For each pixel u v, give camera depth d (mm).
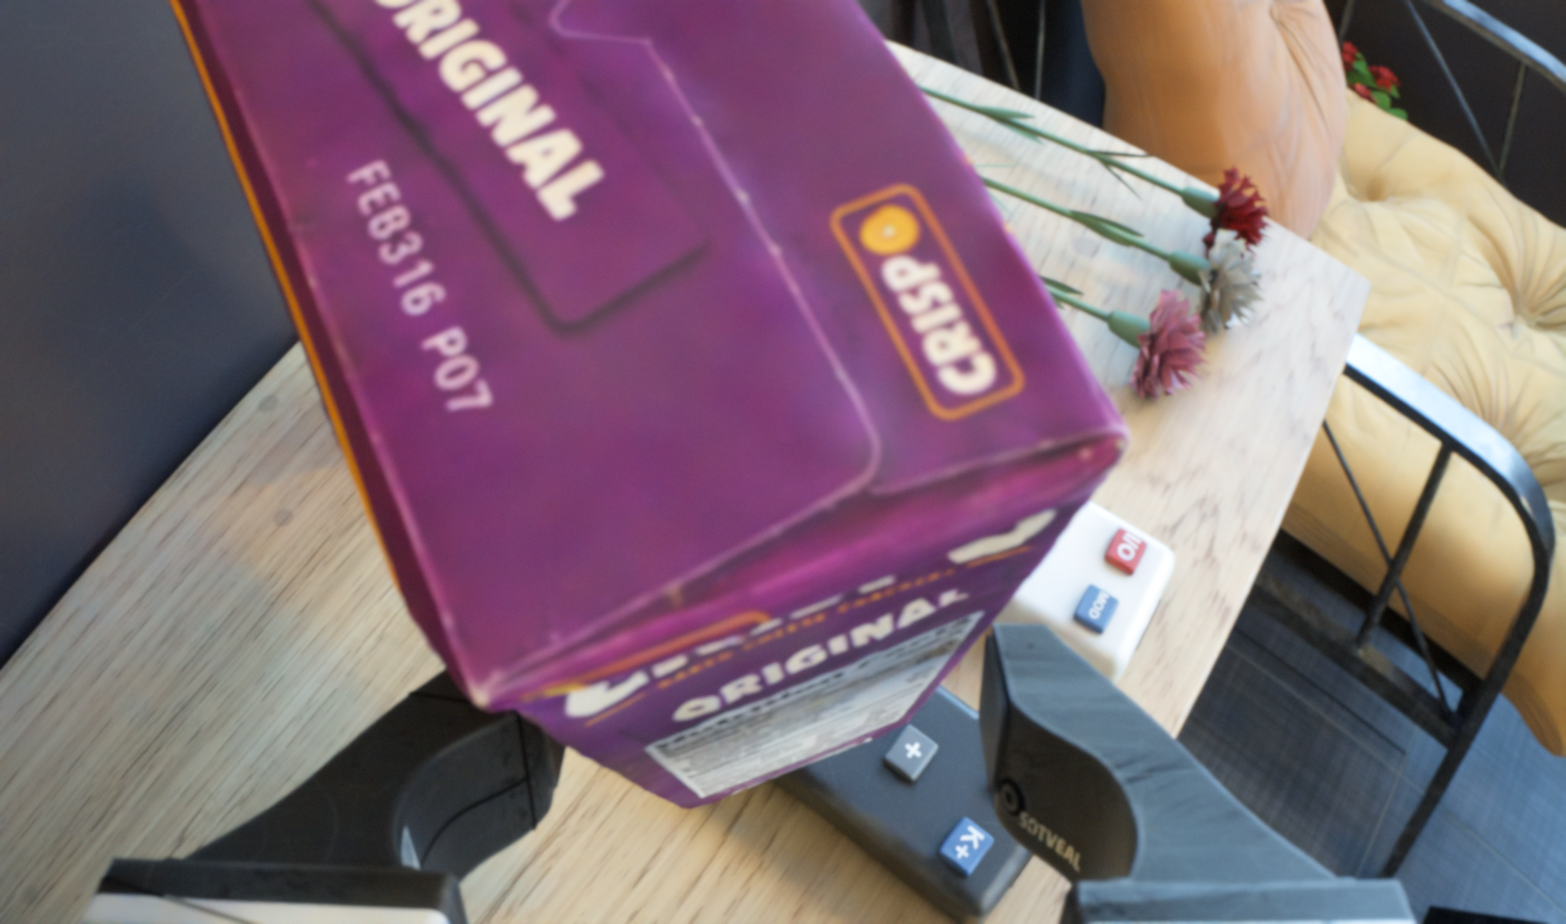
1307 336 364
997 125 431
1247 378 365
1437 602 766
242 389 475
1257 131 692
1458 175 808
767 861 354
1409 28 1026
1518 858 1013
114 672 434
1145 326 357
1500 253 792
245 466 453
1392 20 1040
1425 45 1025
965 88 443
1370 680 848
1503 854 1021
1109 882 116
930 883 323
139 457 454
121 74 344
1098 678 157
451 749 170
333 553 429
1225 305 356
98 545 464
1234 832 129
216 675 423
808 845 352
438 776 171
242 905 138
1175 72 670
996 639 169
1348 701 1139
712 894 354
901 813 328
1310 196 747
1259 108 682
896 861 330
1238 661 1194
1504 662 684
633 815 369
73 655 442
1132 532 338
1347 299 364
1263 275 377
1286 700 1163
